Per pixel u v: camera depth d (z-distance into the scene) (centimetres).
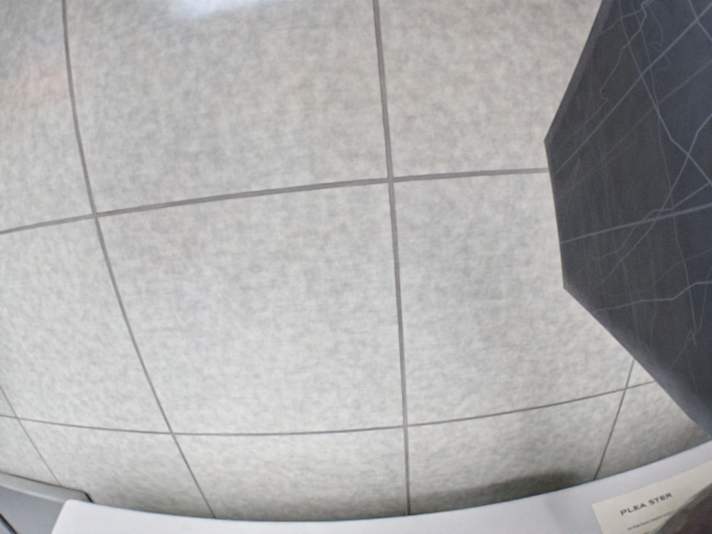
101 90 19.2
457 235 22.7
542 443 29.0
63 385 26.4
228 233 22.4
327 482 29.8
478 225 22.5
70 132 19.9
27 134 19.7
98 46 18.3
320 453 28.5
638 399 28.0
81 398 26.8
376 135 20.7
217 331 24.6
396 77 19.7
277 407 26.8
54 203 21.4
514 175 21.5
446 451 28.8
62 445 29.0
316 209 22.0
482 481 30.3
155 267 23.0
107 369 25.7
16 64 18.1
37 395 26.9
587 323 25.1
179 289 23.6
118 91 19.3
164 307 24.0
